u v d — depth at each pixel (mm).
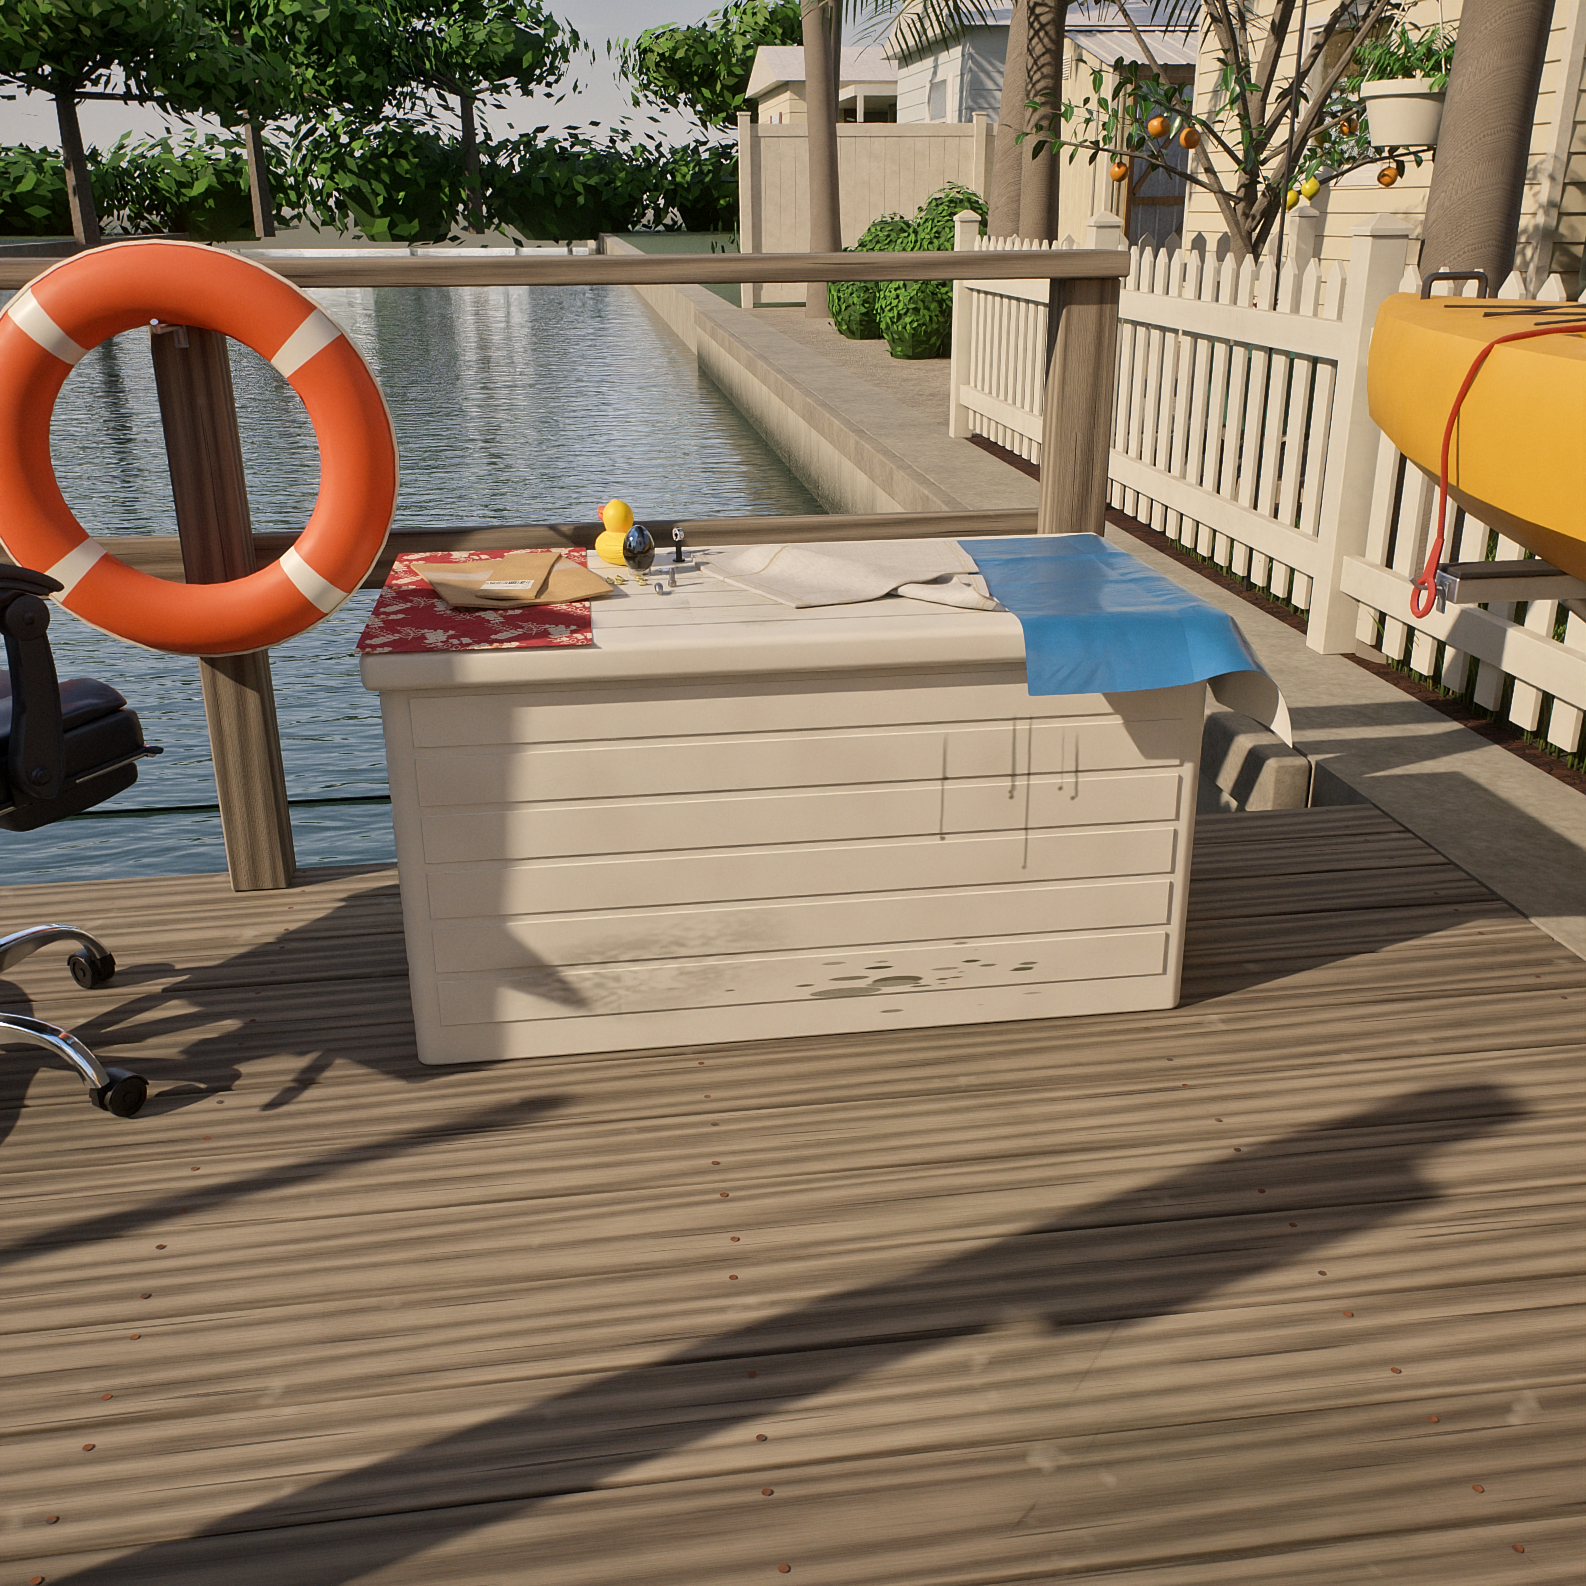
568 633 1886
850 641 1888
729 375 13646
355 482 2265
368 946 2373
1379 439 3678
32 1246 1697
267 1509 1353
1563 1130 1887
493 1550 1309
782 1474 1384
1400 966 2288
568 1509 1349
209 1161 1842
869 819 1998
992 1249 1675
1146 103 5270
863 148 16526
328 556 2296
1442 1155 1838
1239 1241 1687
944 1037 2100
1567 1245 1680
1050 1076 2005
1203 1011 2166
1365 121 5354
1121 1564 1299
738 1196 1769
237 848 2535
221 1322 1577
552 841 1948
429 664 1825
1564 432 1613
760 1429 1434
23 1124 1921
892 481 6727
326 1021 2156
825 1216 1733
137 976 2287
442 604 2027
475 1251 1680
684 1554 1304
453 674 1833
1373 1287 1618
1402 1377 1494
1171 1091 1971
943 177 16739
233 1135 1893
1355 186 9267
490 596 2018
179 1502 1362
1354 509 3730
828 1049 2072
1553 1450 1409
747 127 16257
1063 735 1995
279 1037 2114
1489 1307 1588
